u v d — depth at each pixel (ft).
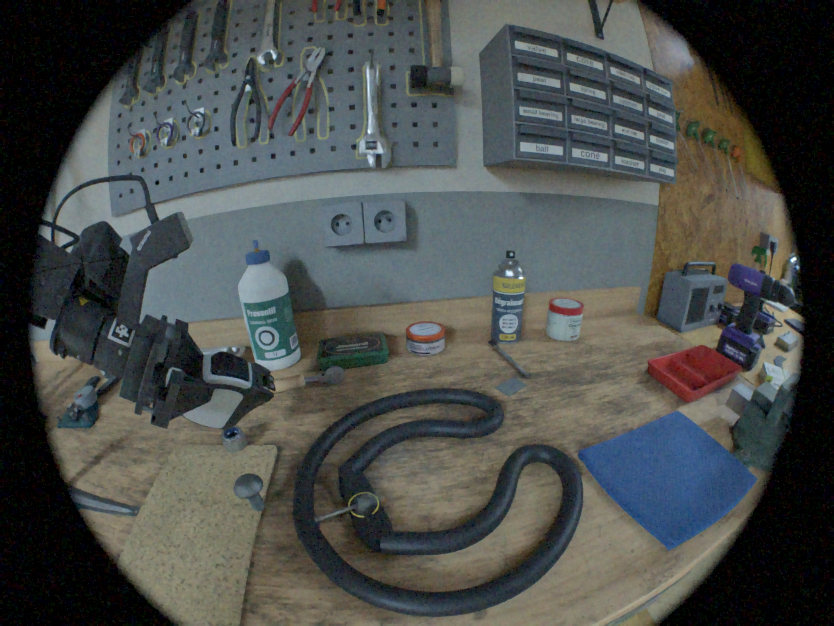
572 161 1.501
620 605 0.511
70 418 1.119
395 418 1.385
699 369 1.494
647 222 2.200
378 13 1.304
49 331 1.733
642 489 0.850
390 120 1.682
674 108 1.373
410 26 1.452
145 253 0.631
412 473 1.086
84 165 1.364
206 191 1.701
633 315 2.369
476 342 2.058
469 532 0.781
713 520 0.617
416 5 1.391
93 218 1.550
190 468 1.016
